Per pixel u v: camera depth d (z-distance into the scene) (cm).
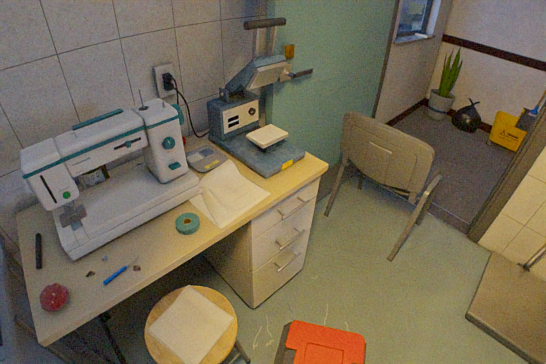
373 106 183.6
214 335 81.5
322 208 190.1
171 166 76.4
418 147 107.3
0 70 60.3
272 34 79.5
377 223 178.9
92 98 82.4
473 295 133.6
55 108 75.4
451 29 271.7
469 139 272.5
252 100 105.1
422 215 168.8
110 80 83.7
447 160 238.7
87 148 59.2
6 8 54.9
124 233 73.1
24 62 63.5
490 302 120.4
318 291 141.5
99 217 68.9
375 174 133.7
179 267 152.1
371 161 130.6
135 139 67.4
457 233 169.9
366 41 139.3
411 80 270.4
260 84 86.5
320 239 169.0
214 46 104.2
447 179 216.3
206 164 99.4
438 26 259.6
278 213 96.9
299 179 93.9
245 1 102.5
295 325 80.1
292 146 103.3
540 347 100.2
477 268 147.3
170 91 99.1
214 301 91.2
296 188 92.9
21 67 63.5
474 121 272.4
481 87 274.4
